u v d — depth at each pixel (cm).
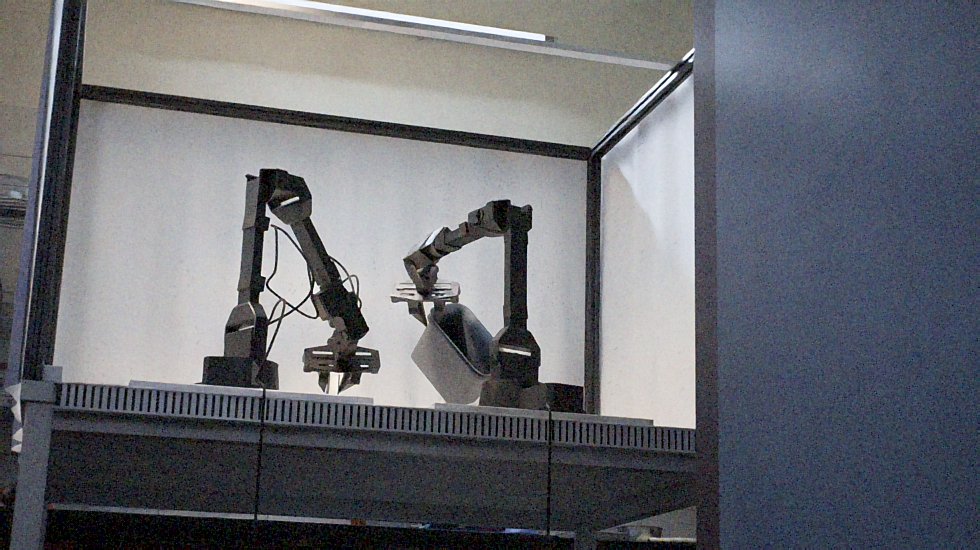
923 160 96.4
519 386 282.7
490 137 397.4
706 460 136.5
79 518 360.3
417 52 479.0
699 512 136.9
